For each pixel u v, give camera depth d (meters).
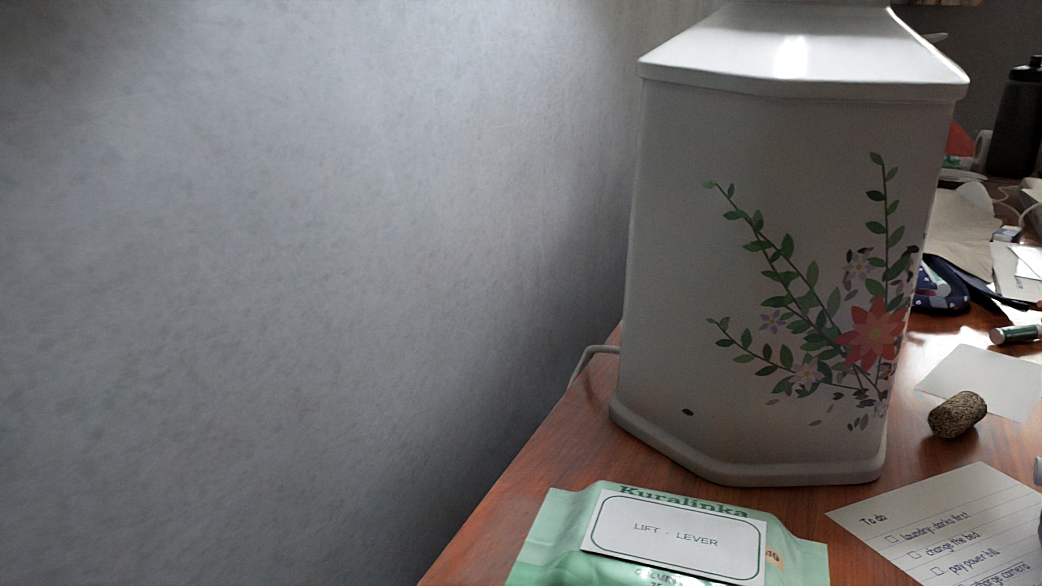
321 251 0.451
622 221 1.090
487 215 0.660
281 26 0.391
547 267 0.826
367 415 0.530
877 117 0.428
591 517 0.415
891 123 0.430
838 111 0.424
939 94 0.423
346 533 0.530
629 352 0.546
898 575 0.430
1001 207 1.204
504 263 0.713
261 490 0.436
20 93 0.275
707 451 0.504
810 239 0.448
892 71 0.422
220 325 0.385
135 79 0.317
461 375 0.664
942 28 2.683
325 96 0.432
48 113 0.286
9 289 0.283
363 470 0.537
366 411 0.528
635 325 0.536
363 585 0.564
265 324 0.416
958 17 2.658
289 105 0.406
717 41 0.460
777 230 0.445
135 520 0.355
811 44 0.429
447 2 0.540
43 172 0.287
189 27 0.338
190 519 0.388
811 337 0.470
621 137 1.014
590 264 0.976
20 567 0.306
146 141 0.327
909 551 0.448
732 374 0.479
